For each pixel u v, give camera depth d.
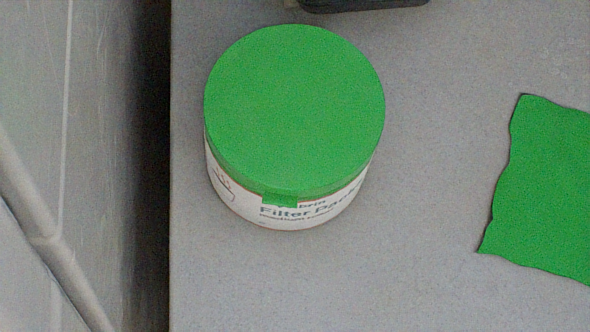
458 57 0.817
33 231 0.443
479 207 0.772
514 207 0.769
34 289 0.395
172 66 0.800
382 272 0.750
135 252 0.860
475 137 0.793
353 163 0.670
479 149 0.789
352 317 0.736
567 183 0.778
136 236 0.872
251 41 0.698
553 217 0.768
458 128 0.794
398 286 0.747
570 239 0.760
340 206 0.737
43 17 0.422
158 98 1.208
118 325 0.711
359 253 0.754
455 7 0.833
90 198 0.569
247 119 0.677
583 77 0.817
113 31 0.702
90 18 0.577
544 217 0.767
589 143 0.792
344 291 0.743
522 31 0.829
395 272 0.750
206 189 0.765
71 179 0.497
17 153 0.367
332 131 0.677
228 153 0.668
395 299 0.743
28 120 0.387
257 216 0.731
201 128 0.782
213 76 0.687
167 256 1.362
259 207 0.710
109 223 0.663
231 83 0.686
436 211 0.769
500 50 0.821
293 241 0.754
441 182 0.778
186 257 0.745
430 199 0.772
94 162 0.589
